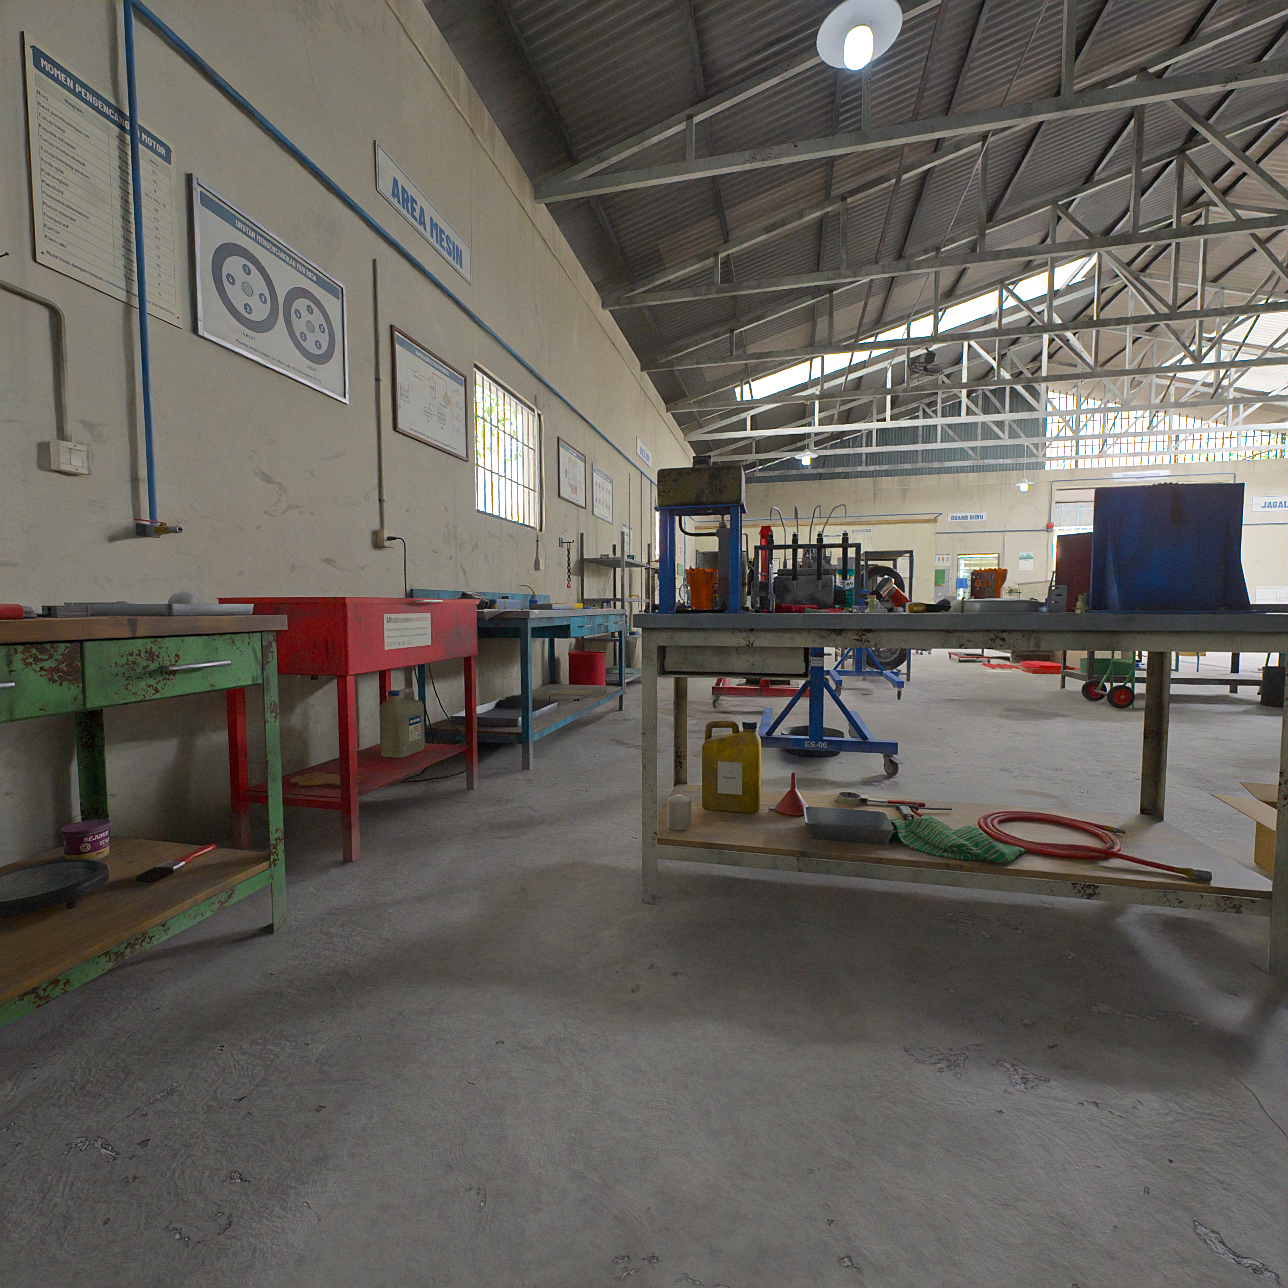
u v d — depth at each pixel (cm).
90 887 139.5
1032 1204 89.4
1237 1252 82.7
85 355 181.4
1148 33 529.3
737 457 1377.3
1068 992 138.4
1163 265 1007.0
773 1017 130.2
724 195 583.2
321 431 273.4
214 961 151.3
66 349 175.0
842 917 171.9
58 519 175.2
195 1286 78.9
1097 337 886.6
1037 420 1537.9
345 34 285.1
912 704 541.4
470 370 400.5
